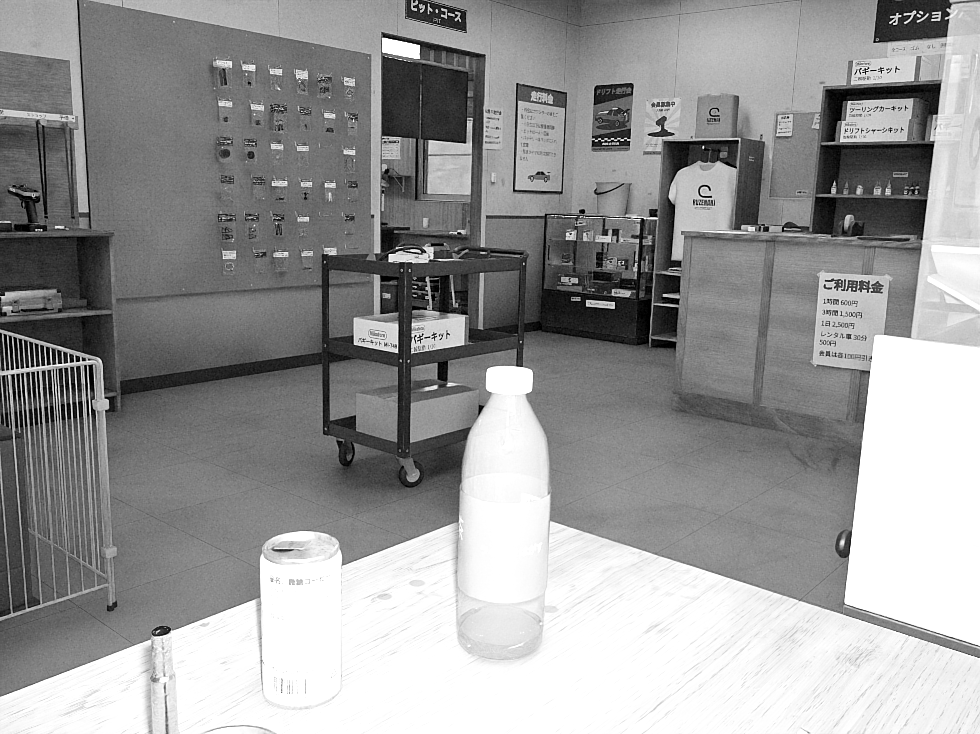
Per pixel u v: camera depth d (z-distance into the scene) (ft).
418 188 27.659
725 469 11.657
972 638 2.937
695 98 21.153
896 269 12.348
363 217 18.183
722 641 2.242
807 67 19.361
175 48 14.552
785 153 19.866
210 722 1.835
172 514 9.444
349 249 18.020
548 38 22.063
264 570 1.861
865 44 18.531
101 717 1.841
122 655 2.087
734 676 2.077
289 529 9.126
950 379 2.882
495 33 20.545
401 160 27.835
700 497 10.515
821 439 13.302
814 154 19.452
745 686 2.036
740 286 13.881
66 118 13.116
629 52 22.147
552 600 2.442
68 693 1.924
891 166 18.469
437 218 27.138
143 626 7.019
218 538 8.833
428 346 10.698
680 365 14.707
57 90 13.251
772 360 13.691
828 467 11.890
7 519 7.026
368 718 1.866
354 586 2.491
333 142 17.315
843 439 13.086
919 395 2.950
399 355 10.015
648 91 21.939
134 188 14.362
